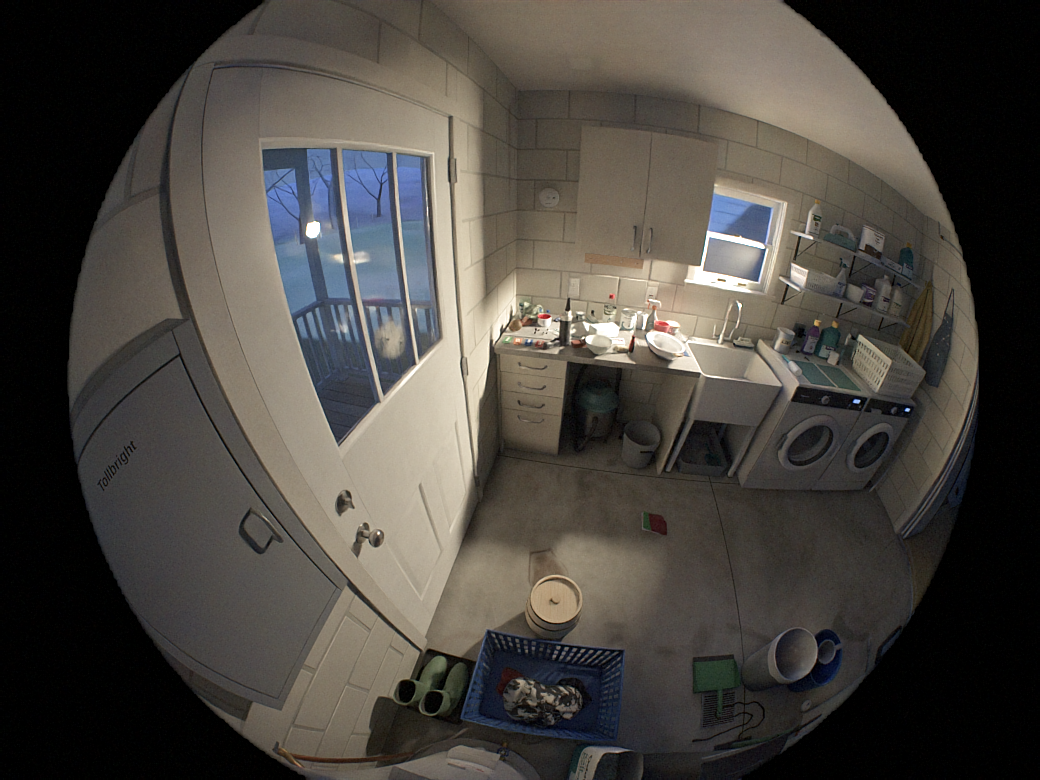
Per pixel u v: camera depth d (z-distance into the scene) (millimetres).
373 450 821
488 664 1093
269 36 204
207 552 259
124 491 148
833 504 1731
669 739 746
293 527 431
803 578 1316
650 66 1012
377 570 851
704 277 1978
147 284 218
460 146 1033
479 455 1888
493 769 491
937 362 1091
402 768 243
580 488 2084
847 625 913
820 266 1656
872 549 1286
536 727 849
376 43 460
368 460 800
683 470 2140
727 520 1785
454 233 1131
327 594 502
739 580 1416
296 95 351
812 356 1814
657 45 791
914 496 1190
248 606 307
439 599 1403
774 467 1837
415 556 1127
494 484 2108
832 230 1396
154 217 198
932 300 1115
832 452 1663
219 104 217
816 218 1386
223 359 358
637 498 1998
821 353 1778
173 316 271
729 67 792
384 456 879
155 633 98
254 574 335
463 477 1658
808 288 1570
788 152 1351
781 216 1602
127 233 159
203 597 230
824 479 1794
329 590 509
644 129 1556
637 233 1647
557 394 1983
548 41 890
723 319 2063
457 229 1131
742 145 1437
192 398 259
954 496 967
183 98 132
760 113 1185
